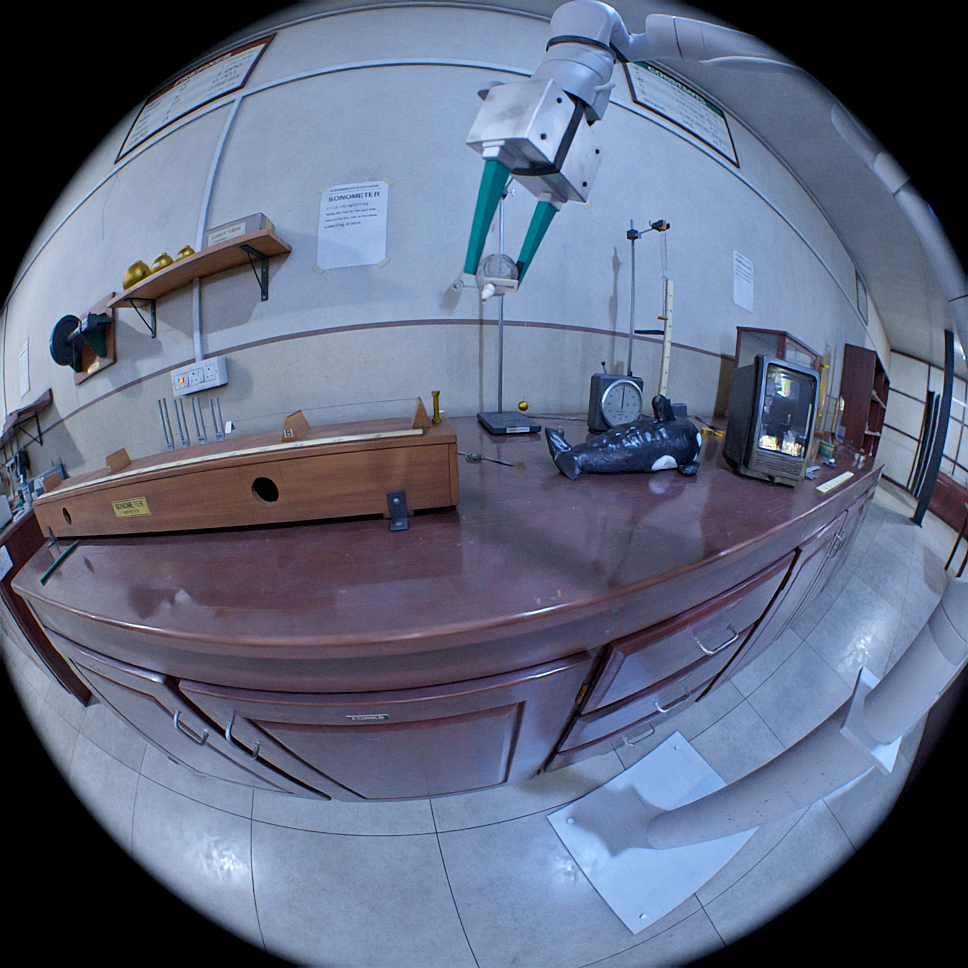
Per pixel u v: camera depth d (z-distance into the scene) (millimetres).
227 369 694
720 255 901
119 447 608
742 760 514
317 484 331
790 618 766
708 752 595
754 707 685
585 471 518
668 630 350
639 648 339
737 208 795
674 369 1084
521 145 137
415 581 273
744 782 241
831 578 981
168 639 160
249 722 243
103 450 571
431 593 259
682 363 1082
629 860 328
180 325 570
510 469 535
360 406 870
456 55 330
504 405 984
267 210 519
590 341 960
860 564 1187
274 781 357
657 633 344
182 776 327
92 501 213
